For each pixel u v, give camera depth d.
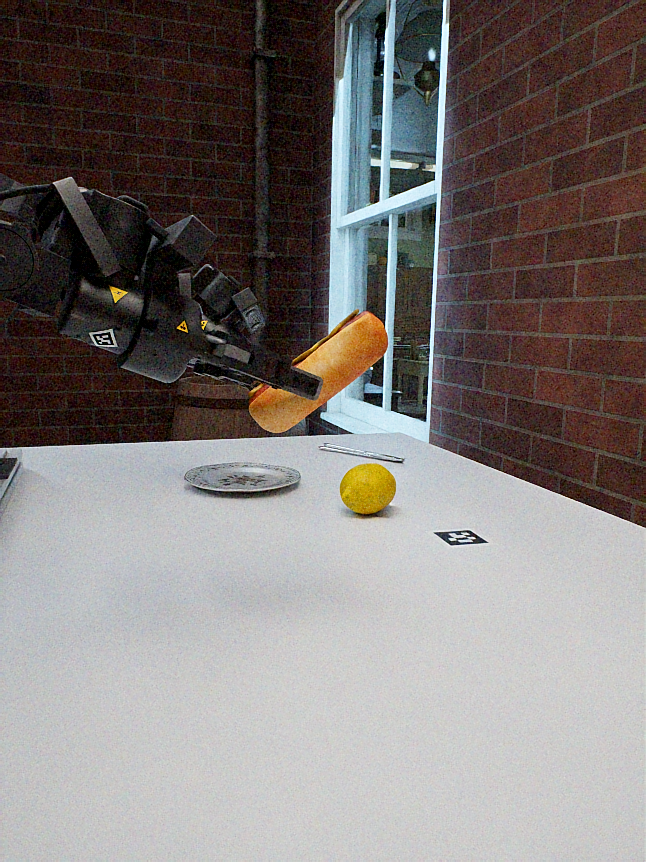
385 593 0.688
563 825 0.375
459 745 0.444
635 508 1.244
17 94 2.570
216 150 2.831
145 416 2.930
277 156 2.914
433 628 0.612
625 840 0.365
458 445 1.852
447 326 1.885
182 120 2.770
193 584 0.702
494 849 0.357
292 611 0.642
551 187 1.437
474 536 0.873
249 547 0.817
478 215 1.712
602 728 0.466
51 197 0.517
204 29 2.736
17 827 0.367
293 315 3.059
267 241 2.866
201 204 2.850
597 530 0.908
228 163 2.856
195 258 0.508
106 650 0.561
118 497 1.028
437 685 0.517
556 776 0.416
